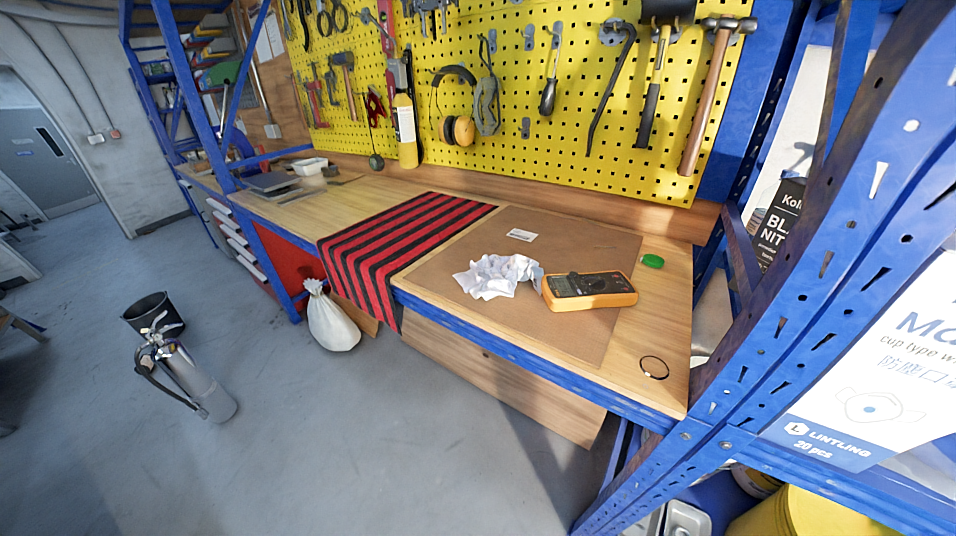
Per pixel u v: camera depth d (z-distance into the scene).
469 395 1.314
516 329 0.474
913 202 0.142
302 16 1.045
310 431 1.162
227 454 1.050
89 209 4.494
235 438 1.112
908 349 0.178
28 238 3.385
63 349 1.467
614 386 0.388
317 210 0.977
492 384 1.296
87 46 2.124
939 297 0.155
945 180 0.129
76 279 2.240
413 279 0.602
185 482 0.932
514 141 0.839
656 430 0.390
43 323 1.682
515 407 1.244
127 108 2.585
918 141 0.130
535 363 0.476
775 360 0.249
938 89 0.117
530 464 1.052
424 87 0.920
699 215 0.666
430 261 0.660
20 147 3.673
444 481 1.008
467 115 0.884
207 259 2.469
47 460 0.919
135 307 1.515
